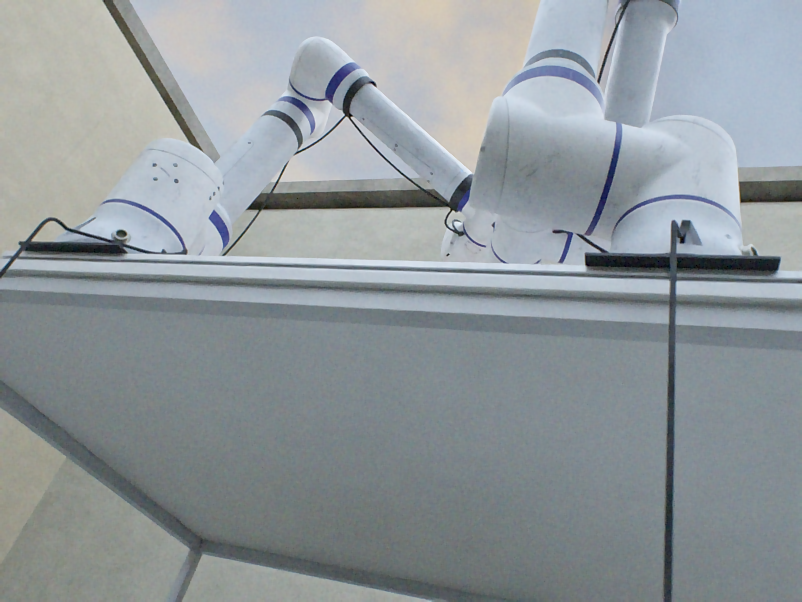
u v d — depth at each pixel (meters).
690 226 0.768
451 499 1.276
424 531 1.461
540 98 0.889
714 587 1.297
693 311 0.680
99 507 2.713
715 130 0.883
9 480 2.675
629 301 0.706
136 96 3.255
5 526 2.664
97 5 3.014
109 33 3.085
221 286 0.872
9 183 2.636
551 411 0.929
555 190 0.854
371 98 1.541
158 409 1.285
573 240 1.086
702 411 0.838
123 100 3.178
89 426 1.463
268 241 3.583
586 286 0.720
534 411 0.940
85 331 1.095
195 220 1.155
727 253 0.717
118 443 1.505
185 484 1.625
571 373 0.844
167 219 1.096
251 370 1.058
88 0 2.966
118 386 1.244
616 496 1.089
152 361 1.122
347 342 0.919
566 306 0.721
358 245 3.382
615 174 0.837
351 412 1.087
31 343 1.187
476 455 1.098
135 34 3.236
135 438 1.450
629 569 1.334
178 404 1.241
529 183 0.856
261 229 3.668
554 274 0.763
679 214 0.777
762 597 1.277
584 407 0.899
